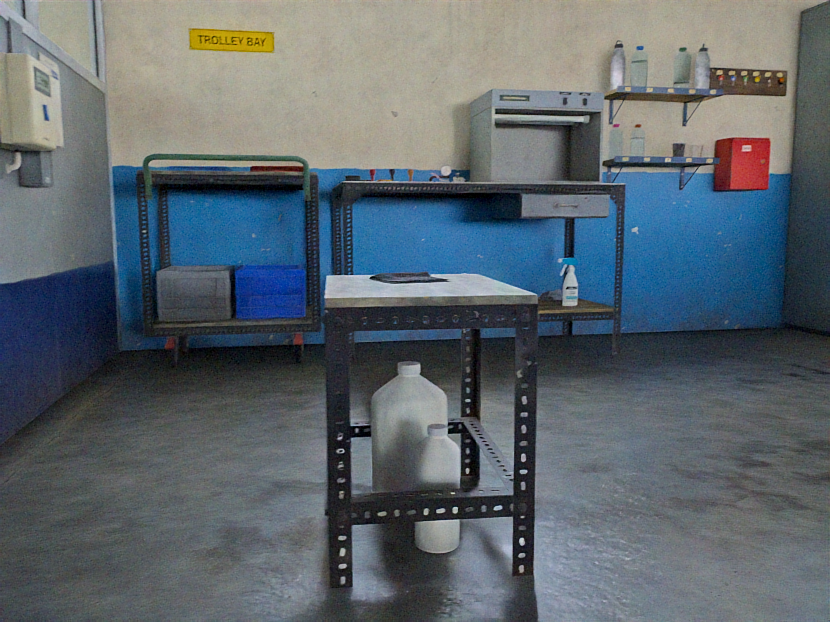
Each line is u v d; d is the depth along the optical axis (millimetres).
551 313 3222
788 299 4085
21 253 2165
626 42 3757
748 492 1615
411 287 1315
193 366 3068
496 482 1683
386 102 3556
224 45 3374
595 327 3925
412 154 3613
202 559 1301
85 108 2929
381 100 3550
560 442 1988
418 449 1319
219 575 1241
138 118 3345
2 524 1455
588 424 2165
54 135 2086
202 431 2105
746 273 4063
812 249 3890
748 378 2798
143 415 2283
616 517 1481
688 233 3963
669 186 3906
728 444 1966
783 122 3991
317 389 2634
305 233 3559
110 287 3272
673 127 3868
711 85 3863
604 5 3710
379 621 1096
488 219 3732
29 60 1896
